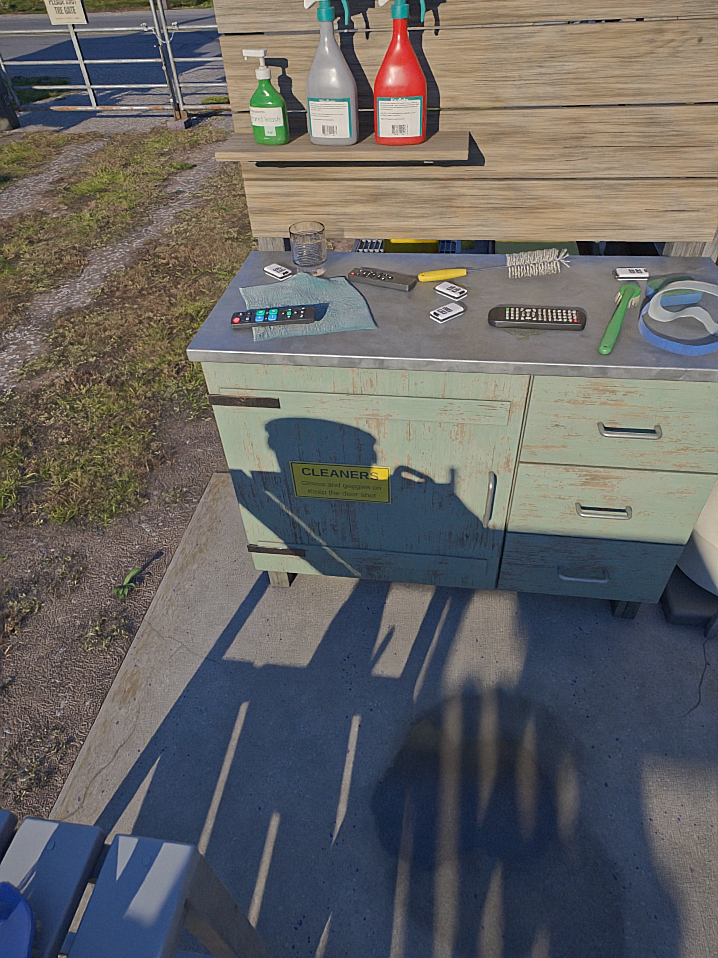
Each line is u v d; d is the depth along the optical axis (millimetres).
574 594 1616
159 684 1632
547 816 1355
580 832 1330
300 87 1311
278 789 1422
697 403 1173
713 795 1374
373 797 1399
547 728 1499
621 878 1266
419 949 1194
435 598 1795
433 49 1232
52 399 2638
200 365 2797
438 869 1291
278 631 1736
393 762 1455
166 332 3033
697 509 1354
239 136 1366
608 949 1183
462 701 1559
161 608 1812
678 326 1218
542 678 1596
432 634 1706
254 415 1351
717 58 1180
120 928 544
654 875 1267
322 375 1252
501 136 1319
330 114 1234
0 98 6066
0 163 5357
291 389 1287
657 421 1213
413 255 1526
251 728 1532
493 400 1232
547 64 1223
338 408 1296
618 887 1255
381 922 1228
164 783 1444
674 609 1668
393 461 1385
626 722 1502
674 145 1287
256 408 1328
